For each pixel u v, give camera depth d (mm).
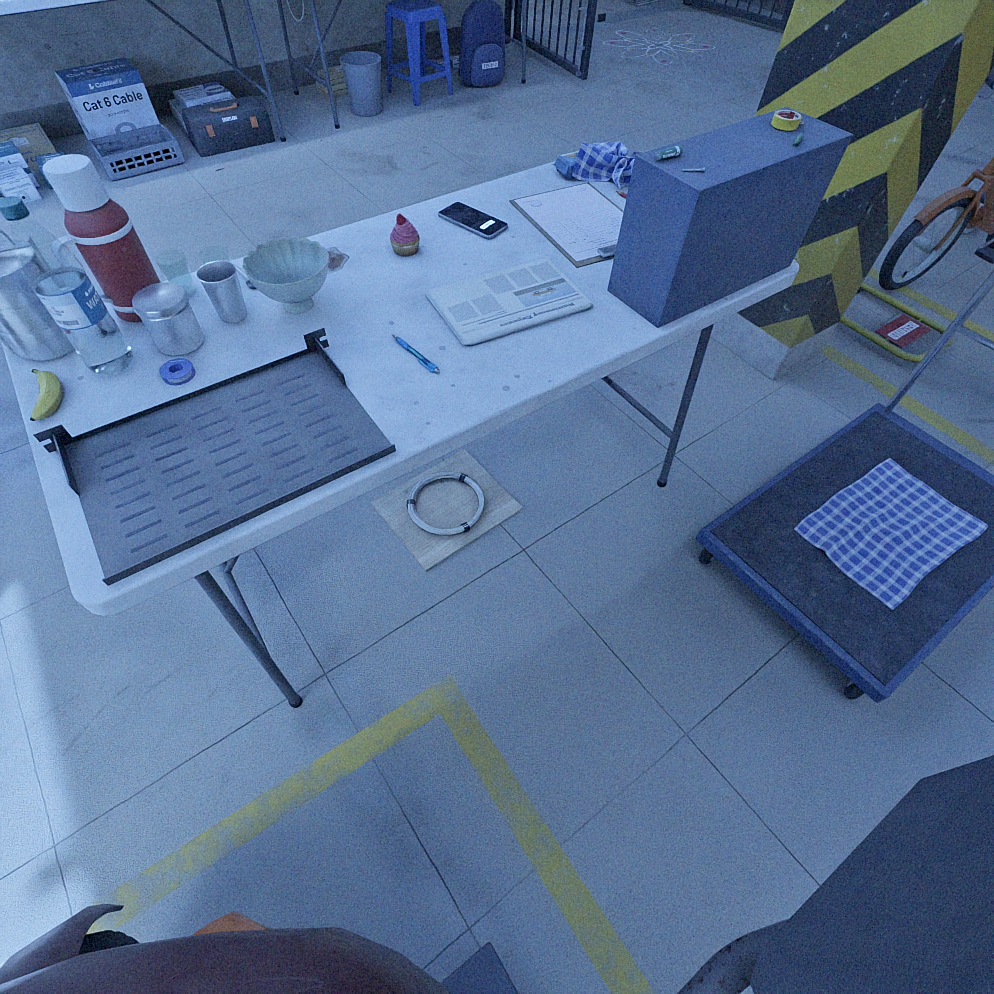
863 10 1429
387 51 3541
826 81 1563
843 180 1636
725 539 1516
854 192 1627
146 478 882
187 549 812
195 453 913
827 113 1595
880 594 1424
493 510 1753
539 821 1270
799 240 1205
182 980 407
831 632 1364
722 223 1008
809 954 122
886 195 1633
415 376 1032
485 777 1321
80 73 2905
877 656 1331
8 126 3110
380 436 941
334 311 1141
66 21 2968
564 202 1404
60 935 837
